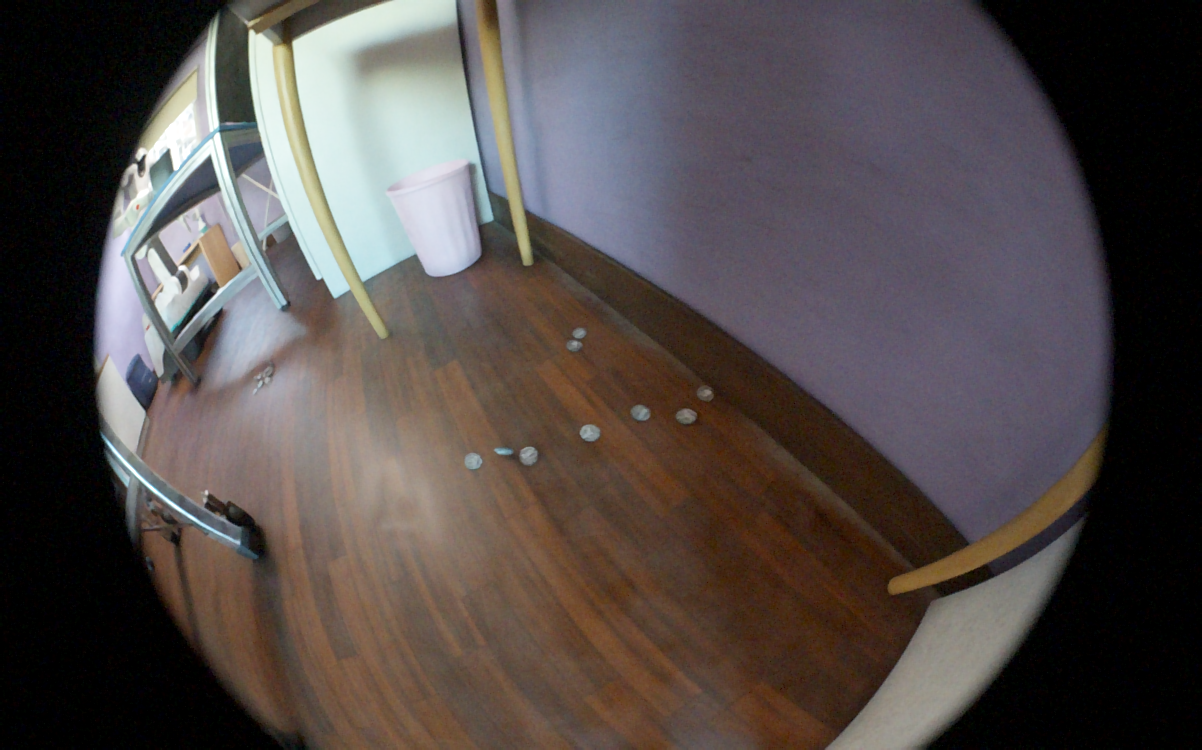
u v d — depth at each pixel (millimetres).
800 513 310
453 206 622
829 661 166
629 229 458
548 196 610
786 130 201
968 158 81
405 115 585
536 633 240
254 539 215
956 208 110
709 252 355
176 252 719
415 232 627
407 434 419
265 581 193
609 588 277
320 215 363
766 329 337
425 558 292
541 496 356
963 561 107
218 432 377
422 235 631
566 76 369
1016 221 62
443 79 582
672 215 373
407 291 699
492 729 143
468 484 367
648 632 239
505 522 333
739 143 247
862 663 144
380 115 539
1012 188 54
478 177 838
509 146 522
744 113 222
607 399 453
